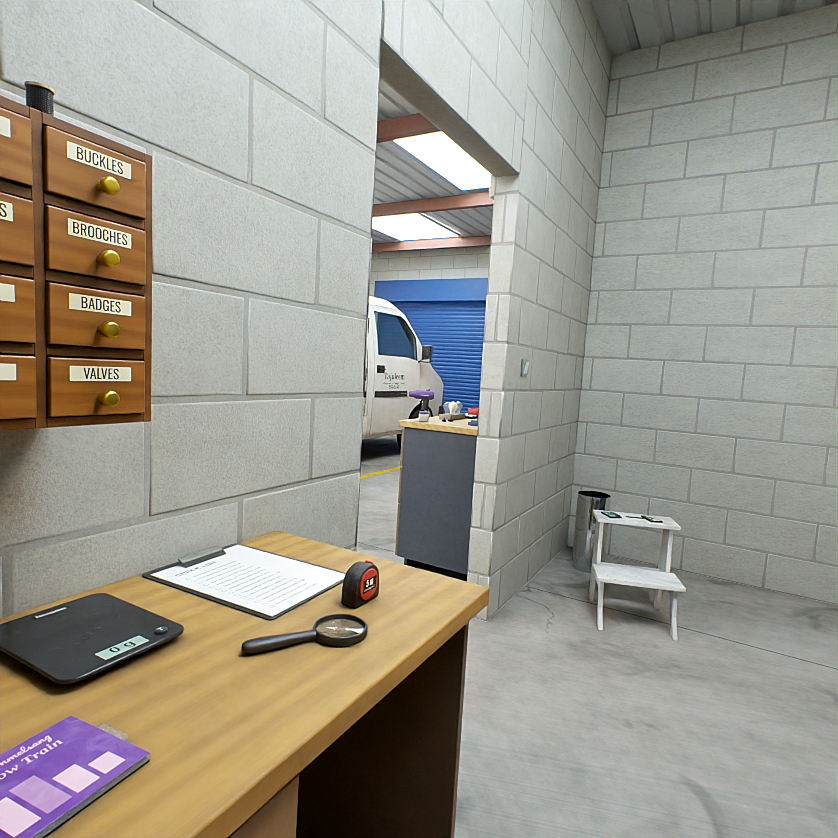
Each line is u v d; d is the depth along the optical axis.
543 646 2.466
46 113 0.642
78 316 0.661
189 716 0.639
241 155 1.143
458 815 1.515
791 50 3.141
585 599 3.011
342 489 1.557
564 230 3.123
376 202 7.139
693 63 3.380
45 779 0.526
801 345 3.186
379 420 6.653
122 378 0.714
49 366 0.641
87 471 0.935
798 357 3.196
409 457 3.163
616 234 3.645
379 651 0.803
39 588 0.890
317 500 1.466
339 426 1.516
